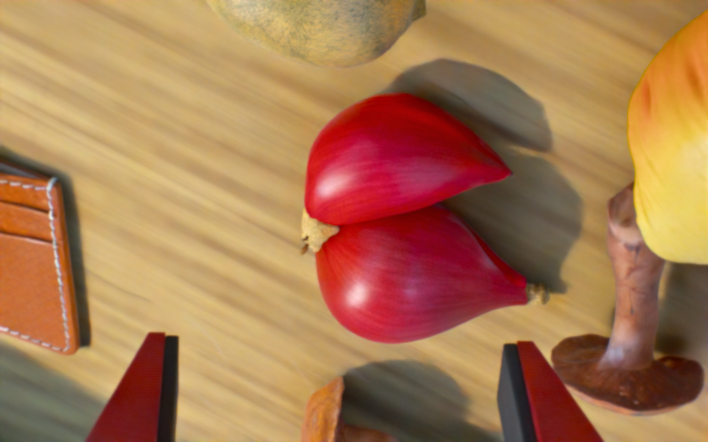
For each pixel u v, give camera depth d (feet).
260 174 1.533
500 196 1.430
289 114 1.472
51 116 1.601
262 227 1.575
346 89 1.427
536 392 0.794
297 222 1.552
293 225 1.556
